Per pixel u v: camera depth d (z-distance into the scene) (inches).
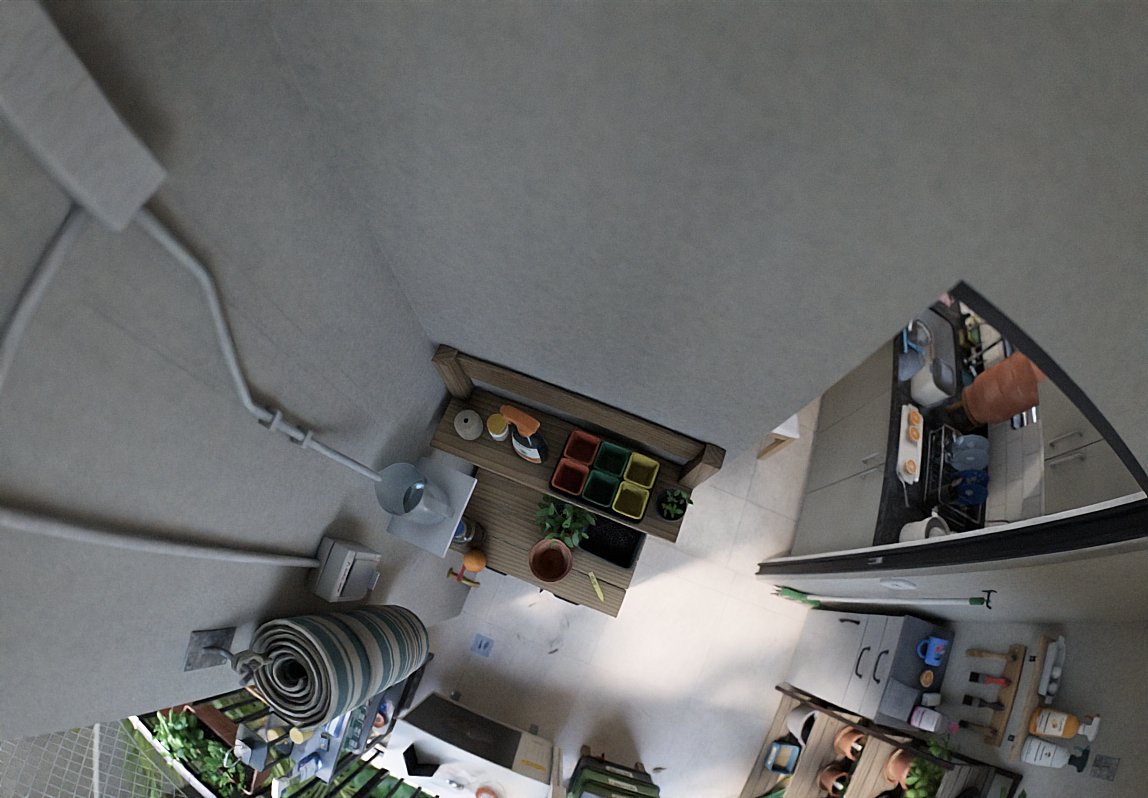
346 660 23.60
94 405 8.99
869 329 14.27
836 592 66.85
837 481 75.48
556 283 20.72
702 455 31.60
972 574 31.35
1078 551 18.08
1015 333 10.41
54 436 7.47
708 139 10.21
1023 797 20.66
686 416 29.35
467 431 37.15
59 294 6.16
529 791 56.74
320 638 22.51
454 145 13.60
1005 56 2.97
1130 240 3.55
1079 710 21.24
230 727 43.68
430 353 34.90
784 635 84.54
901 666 49.66
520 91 10.54
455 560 67.79
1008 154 5.12
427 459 40.52
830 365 17.56
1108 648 20.39
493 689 81.90
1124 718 13.85
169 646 14.98
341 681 22.14
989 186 6.33
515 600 86.46
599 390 31.10
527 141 12.63
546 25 7.95
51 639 7.65
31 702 6.03
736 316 17.67
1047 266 6.77
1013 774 26.20
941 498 51.71
